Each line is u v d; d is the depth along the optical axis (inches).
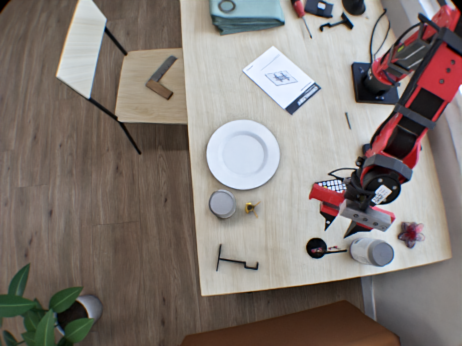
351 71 29.70
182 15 31.71
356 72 28.98
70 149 59.62
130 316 52.14
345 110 28.71
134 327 51.68
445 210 28.92
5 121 61.71
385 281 43.97
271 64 29.87
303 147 27.95
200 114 28.92
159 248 54.84
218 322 51.71
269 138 27.57
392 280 41.69
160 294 52.99
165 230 55.56
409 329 36.57
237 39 30.78
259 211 26.70
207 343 39.56
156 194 57.12
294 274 25.42
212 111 28.96
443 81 13.83
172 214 56.20
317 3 31.05
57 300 41.60
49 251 55.00
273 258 25.77
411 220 26.18
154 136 59.77
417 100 15.02
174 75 43.09
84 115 61.27
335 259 25.62
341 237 26.03
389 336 29.70
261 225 26.42
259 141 27.88
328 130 28.28
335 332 33.82
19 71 64.71
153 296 52.92
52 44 66.04
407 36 31.24
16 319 51.85
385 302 44.08
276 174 27.42
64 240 55.45
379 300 46.23
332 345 30.53
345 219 26.37
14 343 34.71
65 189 57.73
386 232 26.01
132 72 43.41
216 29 31.14
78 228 55.93
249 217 26.60
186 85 29.66
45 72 64.21
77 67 30.78
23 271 37.72
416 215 26.26
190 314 52.11
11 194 57.76
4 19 69.96
